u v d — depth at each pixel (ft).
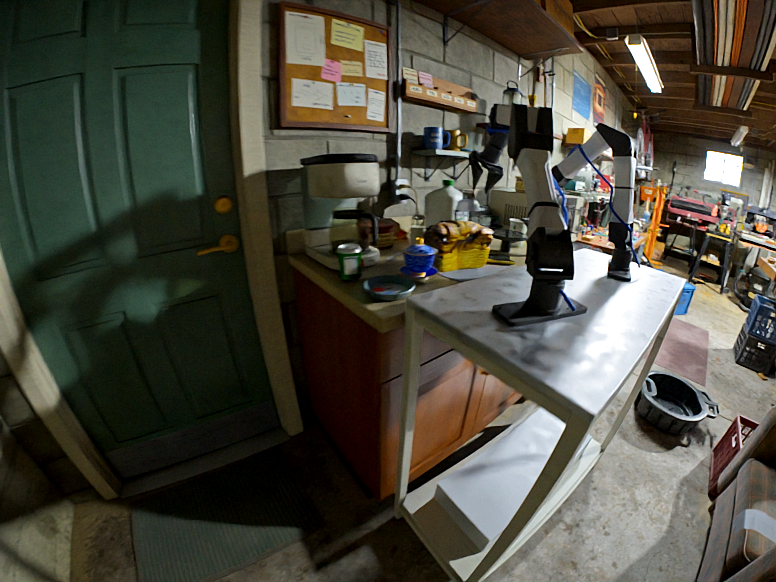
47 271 2.051
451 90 3.995
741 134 6.424
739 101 4.312
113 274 2.490
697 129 10.892
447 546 2.343
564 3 3.344
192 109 2.485
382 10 2.983
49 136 1.705
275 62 2.598
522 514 1.270
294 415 4.179
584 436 0.950
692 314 7.486
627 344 1.303
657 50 5.462
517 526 1.307
